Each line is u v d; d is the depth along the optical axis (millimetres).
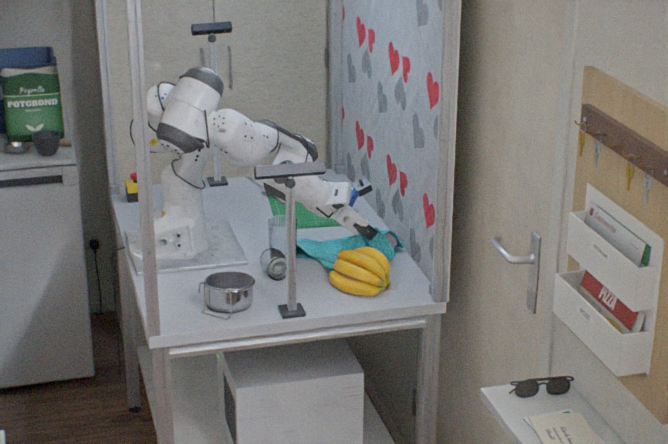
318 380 3330
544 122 2600
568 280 2451
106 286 4777
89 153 4558
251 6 4158
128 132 4207
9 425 4029
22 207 3946
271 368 3378
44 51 4315
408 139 3266
